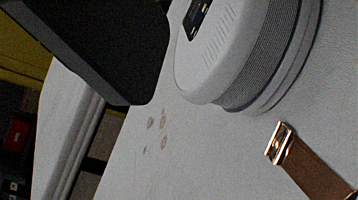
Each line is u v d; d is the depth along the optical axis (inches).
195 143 17.78
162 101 22.11
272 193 12.76
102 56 4.22
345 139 10.92
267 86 13.22
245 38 12.47
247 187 13.90
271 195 12.78
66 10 3.90
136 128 24.33
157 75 4.83
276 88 13.25
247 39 12.48
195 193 16.65
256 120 14.49
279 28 12.76
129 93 4.50
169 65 22.65
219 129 16.42
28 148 229.59
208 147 16.77
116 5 4.37
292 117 12.93
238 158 14.79
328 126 11.55
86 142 41.05
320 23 13.02
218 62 12.81
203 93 13.48
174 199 18.01
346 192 10.37
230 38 12.56
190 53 14.69
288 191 12.20
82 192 144.73
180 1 23.87
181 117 19.63
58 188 42.27
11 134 231.02
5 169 234.45
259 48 12.77
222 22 13.25
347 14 12.11
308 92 12.62
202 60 13.73
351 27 11.84
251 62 12.89
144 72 4.67
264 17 12.54
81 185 148.17
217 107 17.02
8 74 100.01
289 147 12.54
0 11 96.66
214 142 16.48
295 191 11.95
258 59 12.88
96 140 147.53
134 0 4.57
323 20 12.94
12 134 231.13
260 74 13.09
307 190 11.49
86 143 41.08
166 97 21.80
